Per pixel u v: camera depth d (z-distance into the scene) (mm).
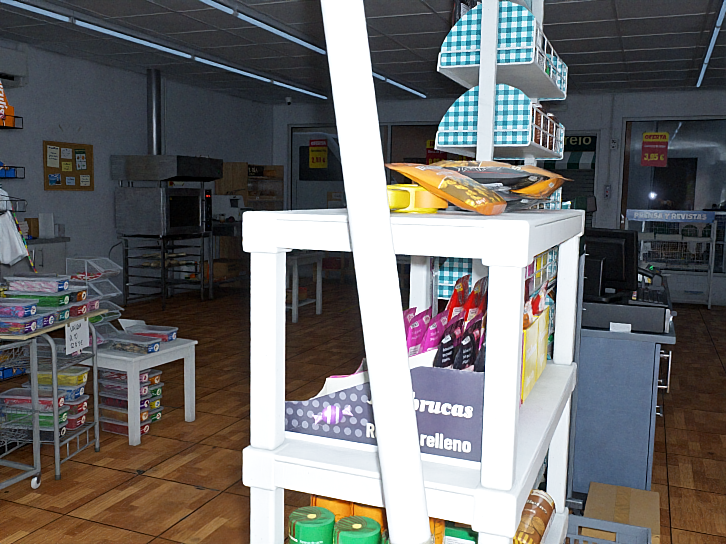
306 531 960
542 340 1320
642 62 6867
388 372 701
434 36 5899
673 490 3203
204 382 4842
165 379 4900
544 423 1046
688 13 5009
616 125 8985
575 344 2798
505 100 1633
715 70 7225
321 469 879
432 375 878
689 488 3228
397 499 704
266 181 9775
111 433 3806
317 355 5699
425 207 982
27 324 2985
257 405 911
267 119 10679
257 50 6635
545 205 2144
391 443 703
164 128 8454
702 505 3052
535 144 1702
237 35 5987
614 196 9078
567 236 1127
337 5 695
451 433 876
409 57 6837
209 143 9327
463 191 915
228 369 5204
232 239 9470
